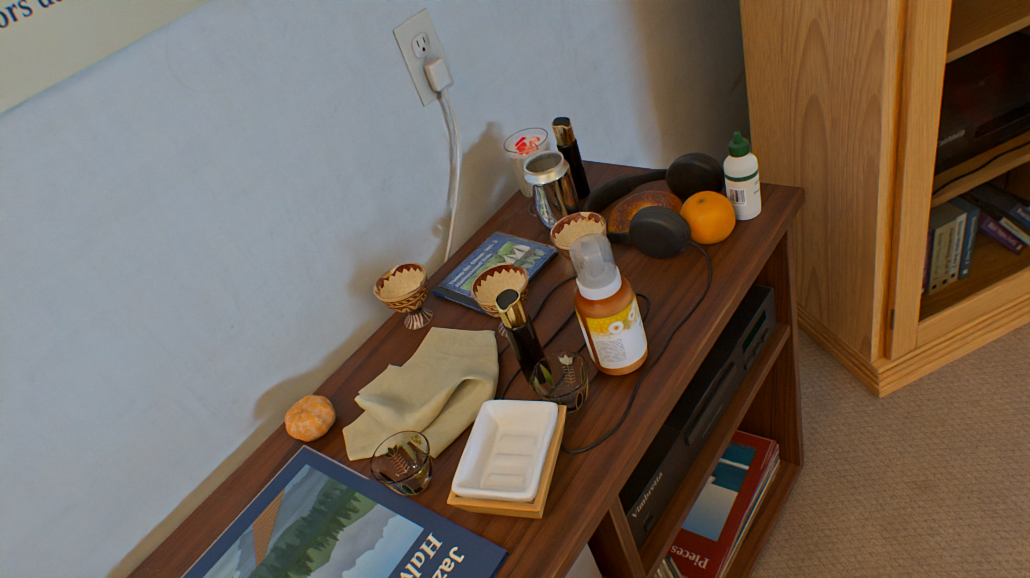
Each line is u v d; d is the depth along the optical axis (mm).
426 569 673
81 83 676
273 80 827
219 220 812
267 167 844
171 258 779
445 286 1001
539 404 729
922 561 1242
